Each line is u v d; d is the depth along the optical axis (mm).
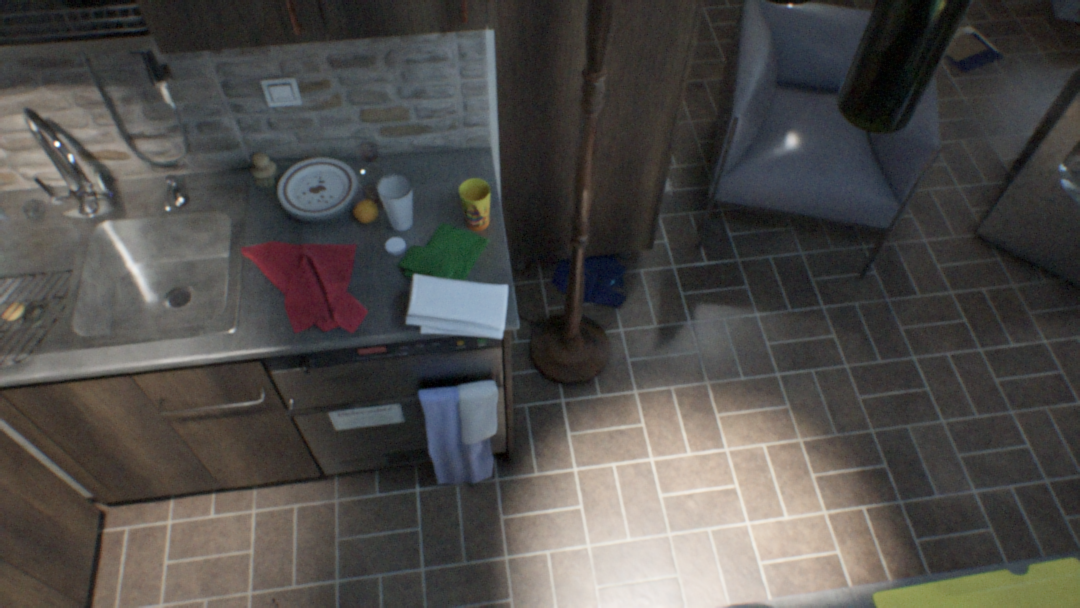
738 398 2943
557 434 2848
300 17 1583
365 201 2145
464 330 1982
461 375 2231
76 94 2004
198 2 1524
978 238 3382
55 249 2214
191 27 1565
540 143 2612
